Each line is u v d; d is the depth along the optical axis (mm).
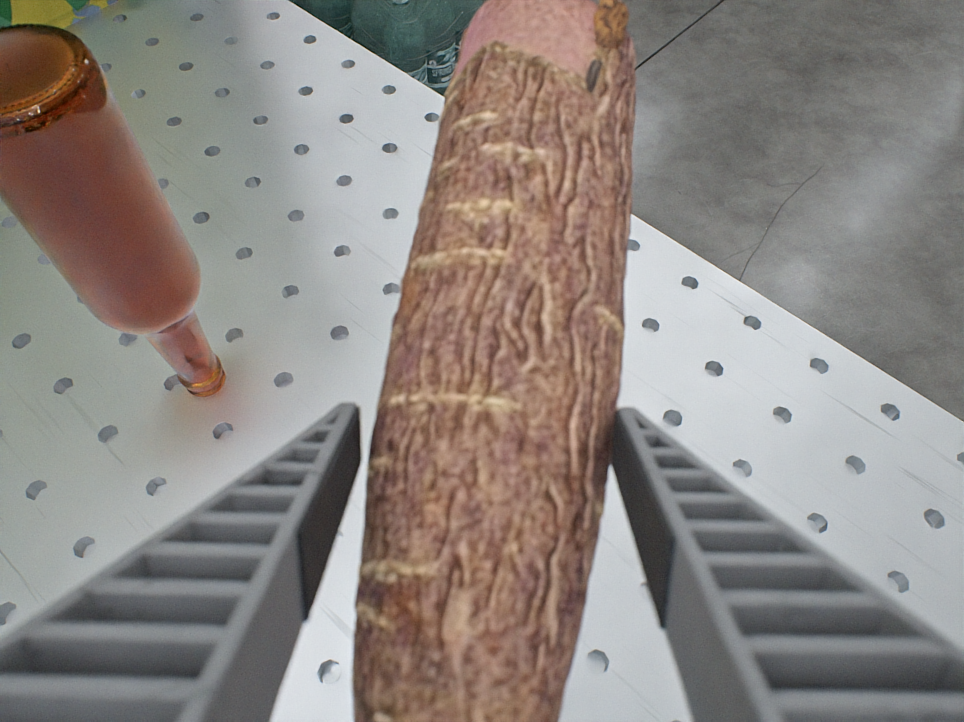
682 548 116
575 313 172
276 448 451
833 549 422
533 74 191
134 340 505
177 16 678
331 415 167
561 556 157
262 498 132
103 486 436
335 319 502
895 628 101
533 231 175
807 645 94
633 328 501
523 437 160
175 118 608
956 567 417
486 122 187
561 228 178
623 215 198
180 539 120
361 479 441
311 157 583
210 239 537
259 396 469
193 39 661
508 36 199
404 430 168
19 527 422
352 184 568
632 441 157
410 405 169
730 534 122
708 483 141
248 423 459
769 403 472
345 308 507
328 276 521
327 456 146
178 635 95
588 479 167
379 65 645
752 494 439
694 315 507
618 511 432
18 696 85
